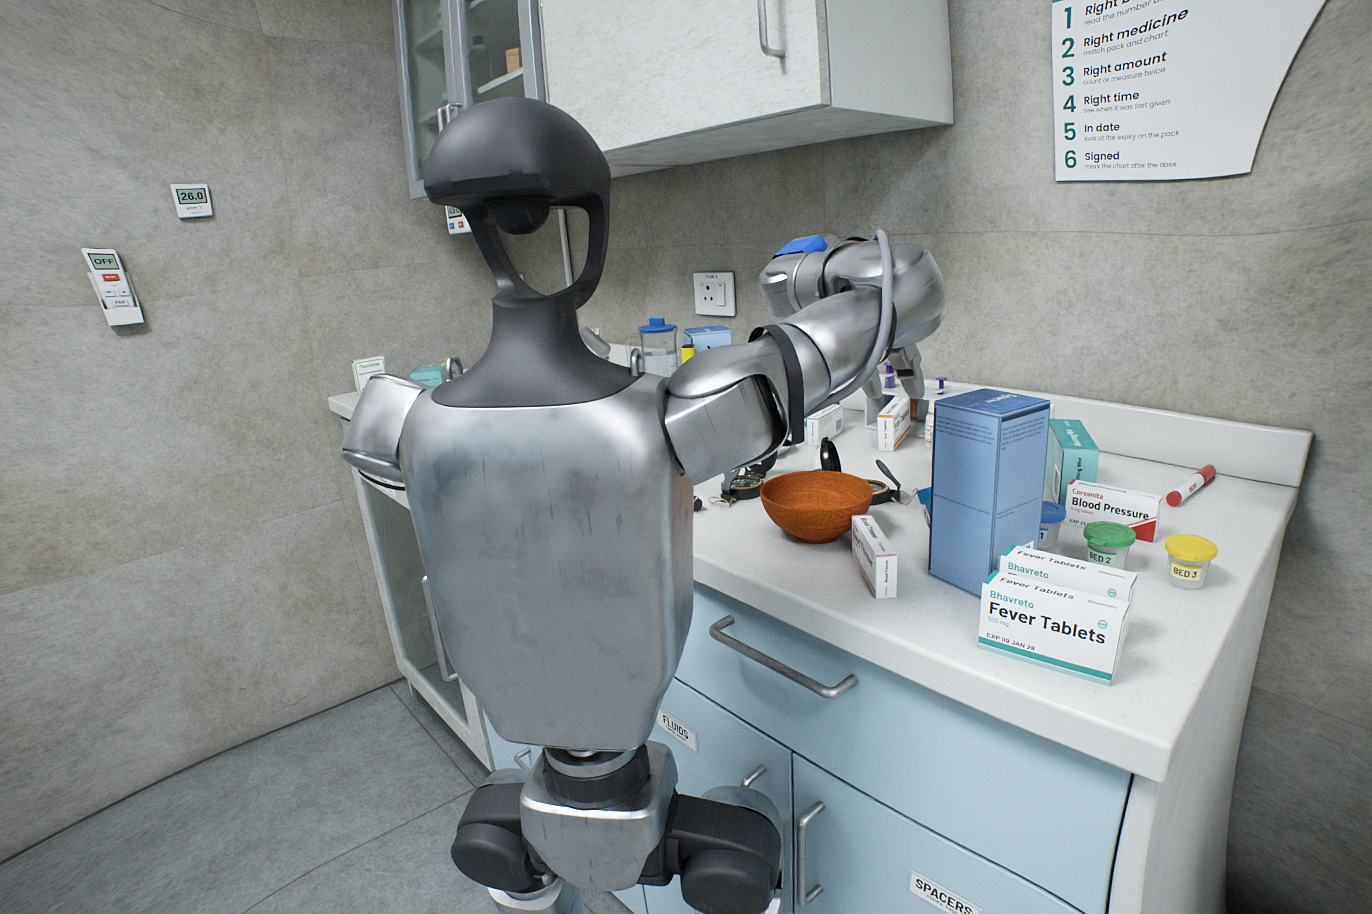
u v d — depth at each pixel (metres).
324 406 1.837
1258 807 0.924
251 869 1.407
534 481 0.478
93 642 1.547
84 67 1.406
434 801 1.611
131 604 1.576
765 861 0.620
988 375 1.086
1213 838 0.815
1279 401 0.790
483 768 1.652
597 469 0.470
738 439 0.498
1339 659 0.819
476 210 0.515
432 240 1.954
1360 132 0.713
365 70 1.731
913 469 0.951
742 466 0.513
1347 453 0.762
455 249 2.004
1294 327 0.764
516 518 0.489
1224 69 0.754
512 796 0.670
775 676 0.728
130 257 1.467
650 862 0.598
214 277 1.590
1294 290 0.757
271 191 1.642
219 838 1.493
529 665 0.534
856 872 0.708
